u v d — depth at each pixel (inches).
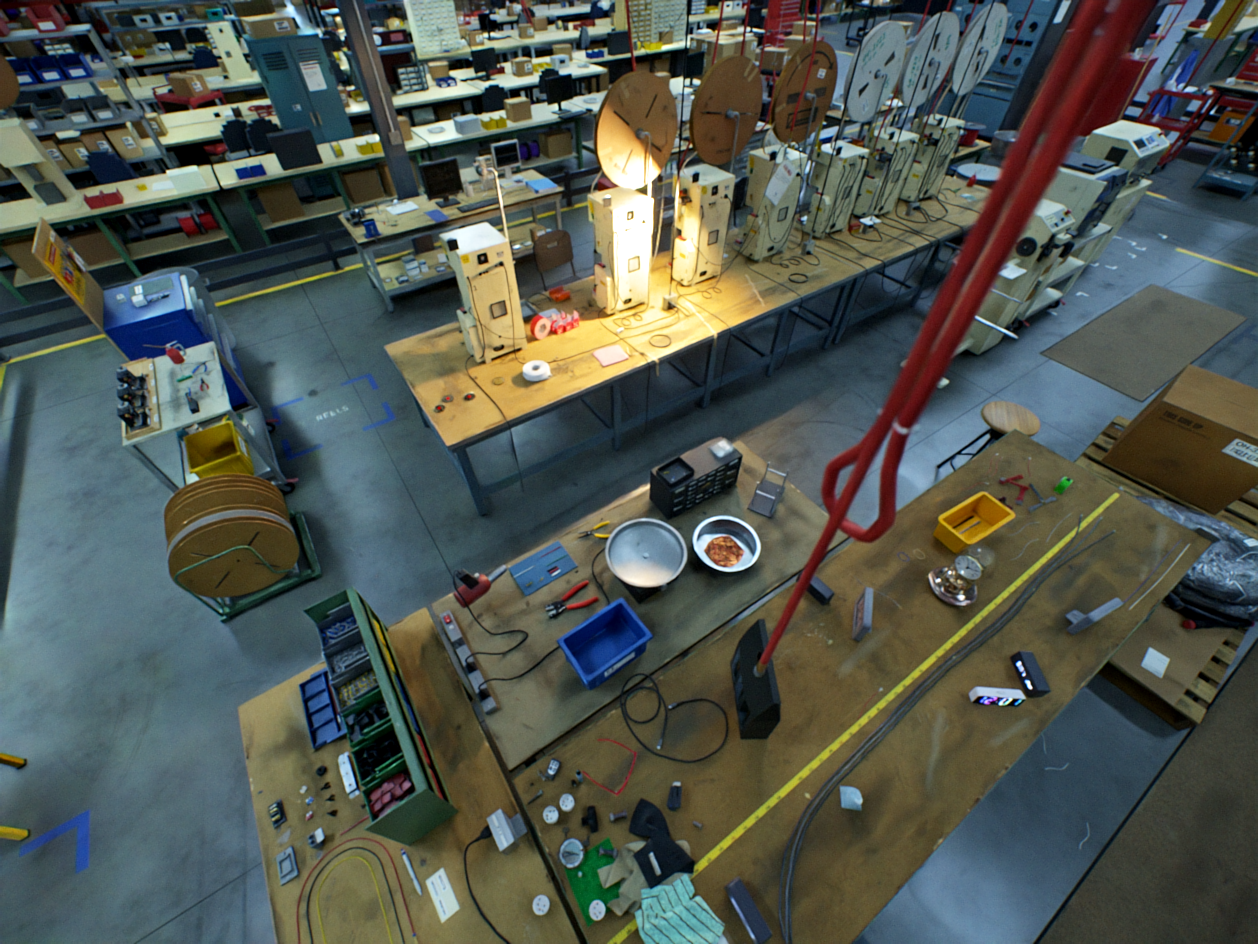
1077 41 13.12
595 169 274.77
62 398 177.68
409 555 132.94
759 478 102.44
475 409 124.83
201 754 102.62
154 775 100.28
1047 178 16.48
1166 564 88.10
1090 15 12.74
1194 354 183.61
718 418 165.61
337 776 68.79
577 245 248.91
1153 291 212.23
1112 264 228.15
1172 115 317.76
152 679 112.72
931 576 86.27
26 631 120.67
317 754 70.60
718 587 86.56
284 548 119.78
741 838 63.58
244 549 114.03
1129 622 81.31
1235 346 186.70
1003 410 127.46
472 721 73.11
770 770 68.44
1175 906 84.92
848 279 165.38
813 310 194.03
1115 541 91.34
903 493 143.91
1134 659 107.26
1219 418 123.08
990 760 68.81
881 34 145.32
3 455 159.63
